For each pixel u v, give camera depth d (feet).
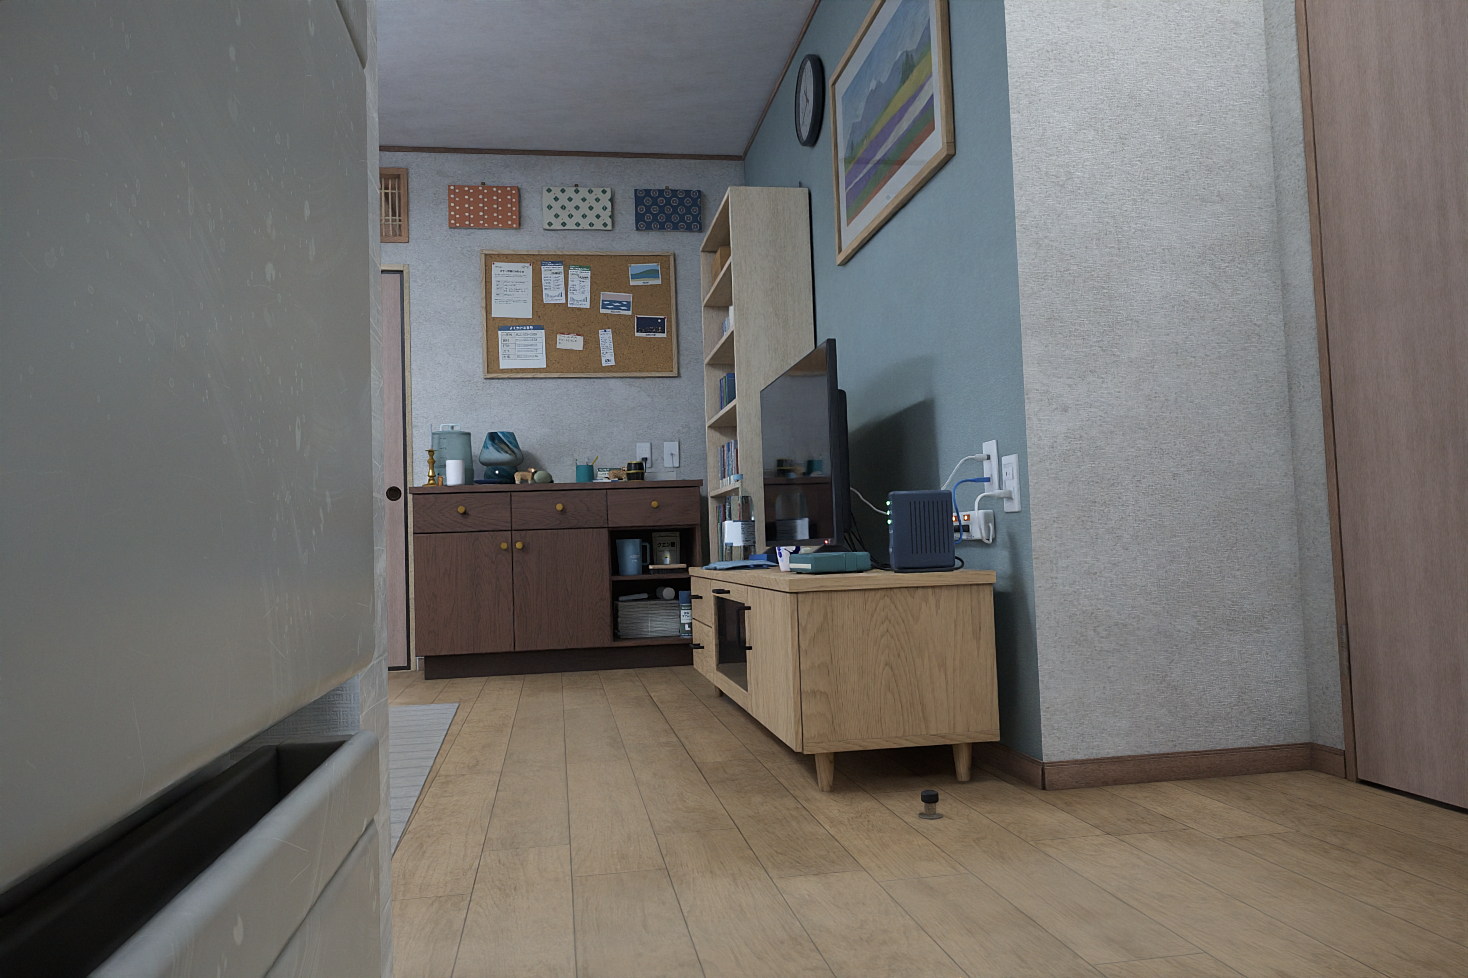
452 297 16.177
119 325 0.686
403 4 12.017
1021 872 5.327
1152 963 4.151
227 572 0.899
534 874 5.583
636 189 16.675
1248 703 7.305
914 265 9.252
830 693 7.054
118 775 0.667
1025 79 7.310
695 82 14.307
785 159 14.113
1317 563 7.257
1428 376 6.266
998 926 4.602
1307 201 7.262
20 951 0.809
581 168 16.629
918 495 7.401
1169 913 4.685
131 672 0.691
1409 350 6.400
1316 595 7.275
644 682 13.418
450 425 15.279
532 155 16.513
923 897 5.008
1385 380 6.590
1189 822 6.126
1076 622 7.131
